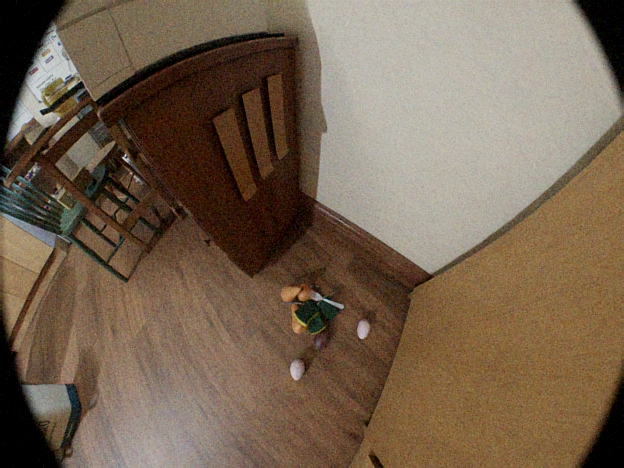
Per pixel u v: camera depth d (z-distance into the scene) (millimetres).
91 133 594
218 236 356
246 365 520
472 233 356
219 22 133
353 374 542
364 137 386
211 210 304
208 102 190
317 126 438
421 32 160
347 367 555
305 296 619
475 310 270
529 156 155
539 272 138
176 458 268
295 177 601
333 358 569
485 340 207
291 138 458
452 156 278
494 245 277
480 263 311
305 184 670
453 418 178
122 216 744
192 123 184
